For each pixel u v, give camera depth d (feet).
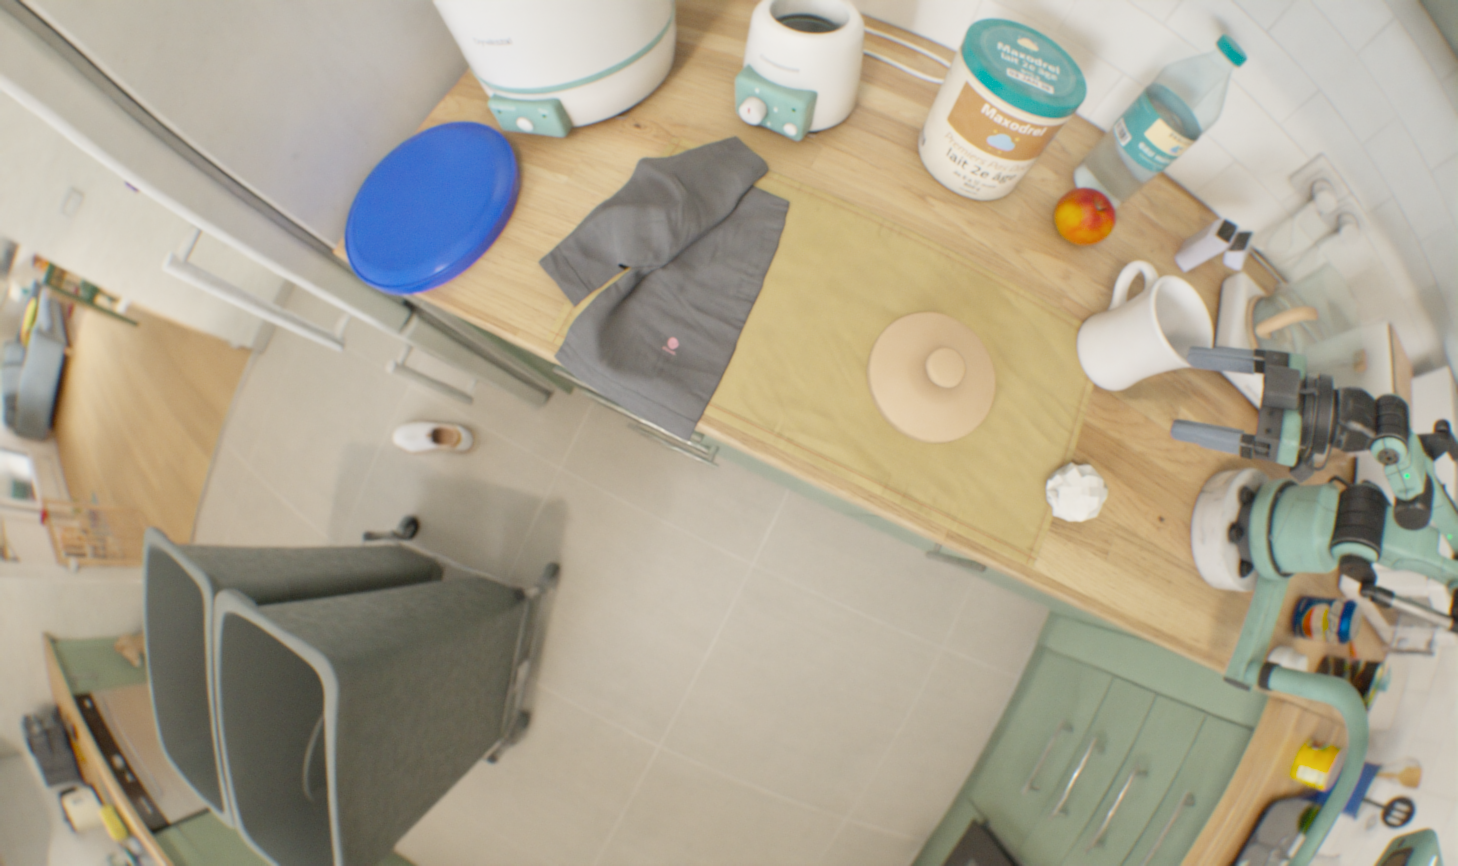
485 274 1.572
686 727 4.136
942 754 4.065
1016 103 1.118
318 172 1.394
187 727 1.645
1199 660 1.365
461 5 1.008
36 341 3.178
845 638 4.246
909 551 4.350
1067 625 3.601
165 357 4.733
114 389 4.696
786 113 1.471
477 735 3.040
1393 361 0.793
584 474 4.464
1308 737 1.239
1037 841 2.502
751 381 1.509
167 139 0.700
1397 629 1.011
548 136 1.654
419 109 1.686
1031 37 1.130
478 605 3.123
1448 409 0.633
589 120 1.595
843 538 4.372
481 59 1.260
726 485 4.444
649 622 4.277
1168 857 1.469
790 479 3.126
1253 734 1.393
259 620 1.502
